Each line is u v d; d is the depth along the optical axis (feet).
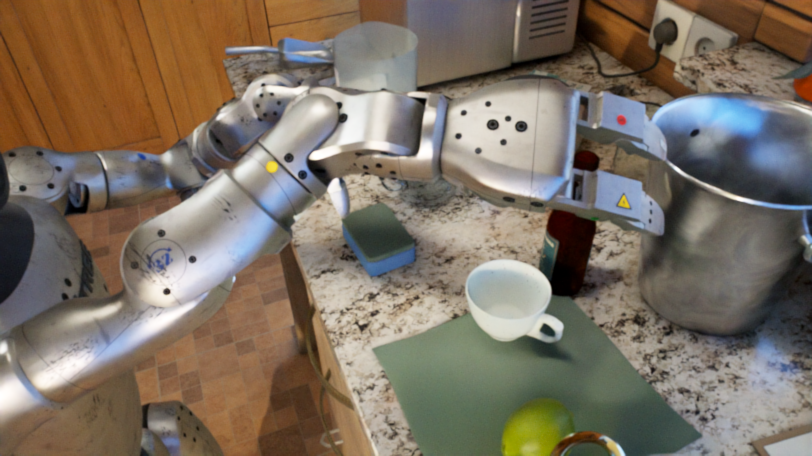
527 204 1.338
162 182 2.415
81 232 7.583
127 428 2.123
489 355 2.237
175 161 2.429
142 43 7.356
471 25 3.565
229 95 8.152
